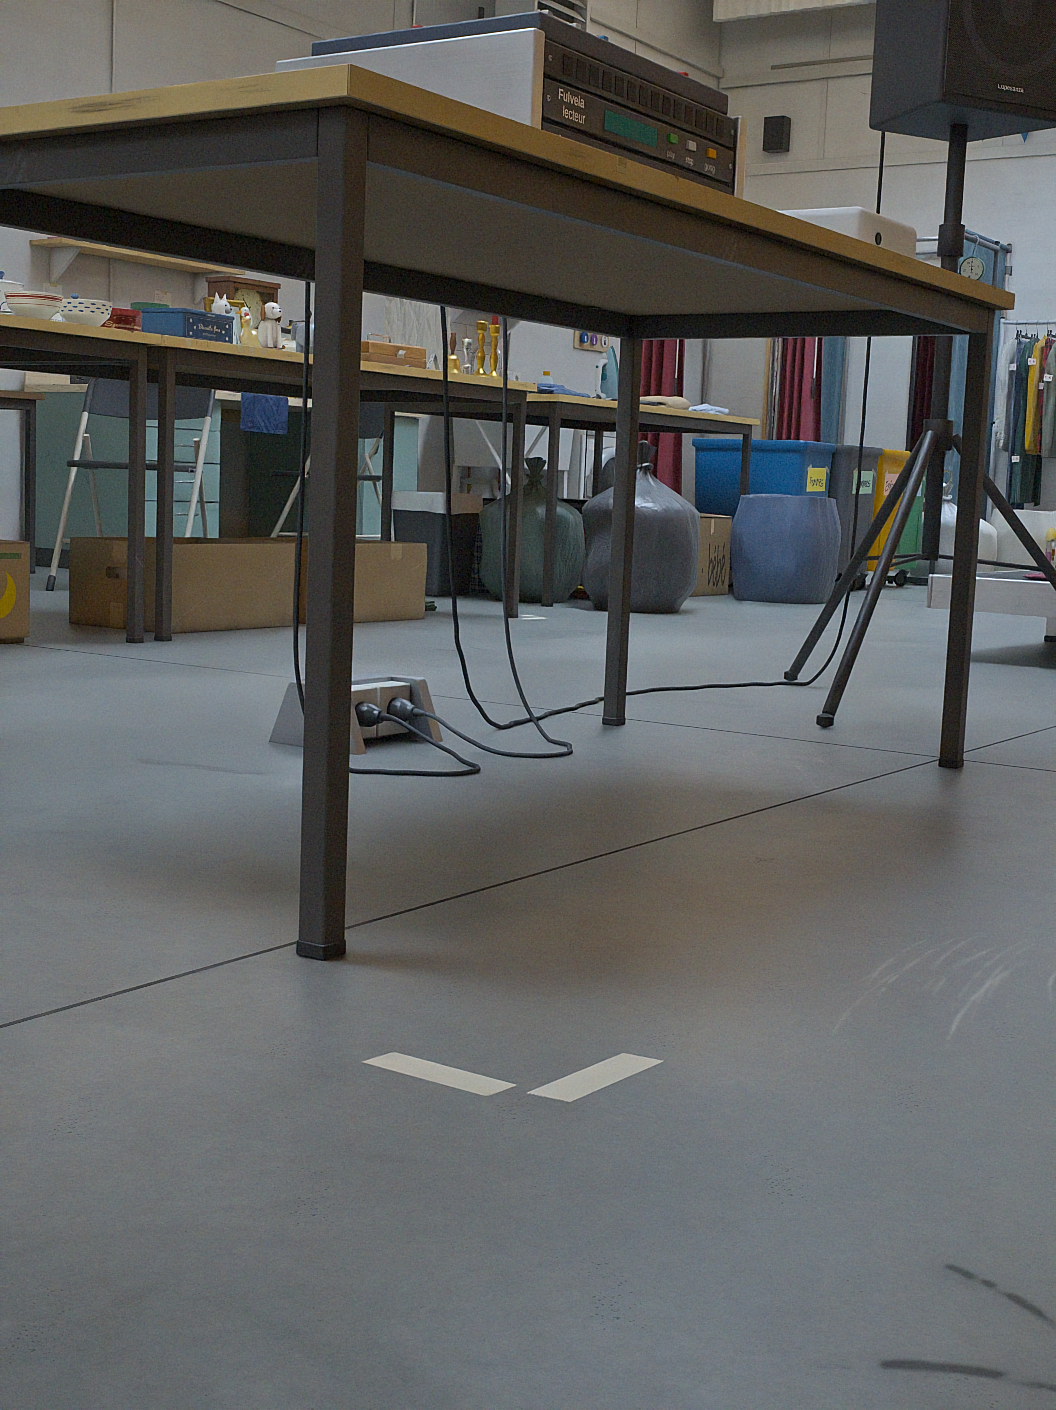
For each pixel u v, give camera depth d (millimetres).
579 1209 1019
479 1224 993
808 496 6961
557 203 1703
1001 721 3431
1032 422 10607
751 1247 977
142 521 4260
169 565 4349
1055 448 10602
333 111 1443
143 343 4191
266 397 7574
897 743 3055
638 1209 1022
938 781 2653
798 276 2149
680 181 1849
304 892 1528
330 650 1491
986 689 4022
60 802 2199
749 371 12161
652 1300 908
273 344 4667
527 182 1658
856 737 3111
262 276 8601
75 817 2108
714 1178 1073
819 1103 1215
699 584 7247
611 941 1629
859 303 2727
